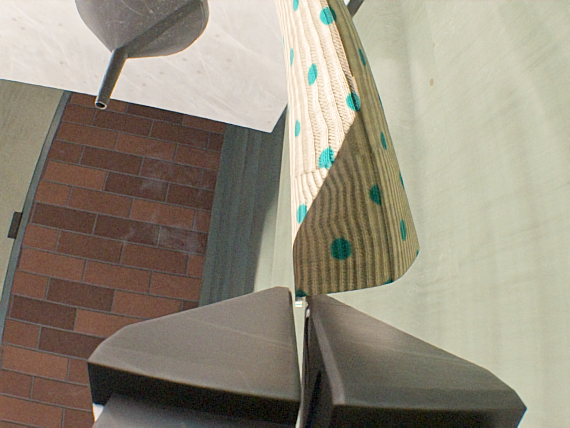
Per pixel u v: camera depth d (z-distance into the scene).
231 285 0.901
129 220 1.344
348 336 0.065
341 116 0.082
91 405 1.092
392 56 0.351
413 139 0.313
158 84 0.480
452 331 0.227
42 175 1.277
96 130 1.405
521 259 0.164
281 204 0.597
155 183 1.422
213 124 1.587
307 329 0.091
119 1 0.306
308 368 0.076
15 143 1.270
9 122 1.283
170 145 1.492
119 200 1.354
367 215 0.081
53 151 1.319
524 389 0.144
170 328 0.055
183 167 1.481
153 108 1.518
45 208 1.246
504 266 0.173
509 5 0.191
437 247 0.260
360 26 0.413
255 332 0.060
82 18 0.349
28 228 1.202
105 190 1.347
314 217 0.088
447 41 0.249
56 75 0.460
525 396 0.143
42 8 0.347
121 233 1.319
